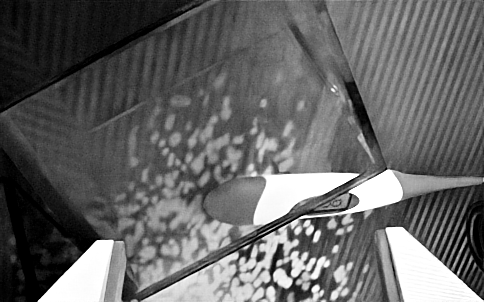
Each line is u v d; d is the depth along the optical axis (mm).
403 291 157
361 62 339
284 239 382
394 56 343
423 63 349
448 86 361
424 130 371
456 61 354
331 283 410
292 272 396
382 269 167
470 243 415
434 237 415
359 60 338
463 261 434
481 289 453
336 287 413
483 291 455
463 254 431
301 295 409
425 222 407
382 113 358
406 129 368
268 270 391
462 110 372
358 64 339
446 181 382
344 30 328
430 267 163
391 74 347
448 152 384
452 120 373
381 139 366
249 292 395
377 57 340
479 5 341
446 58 352
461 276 441
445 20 340
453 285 158
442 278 160
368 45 335
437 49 348
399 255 167
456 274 438
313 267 400
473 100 371
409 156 378
